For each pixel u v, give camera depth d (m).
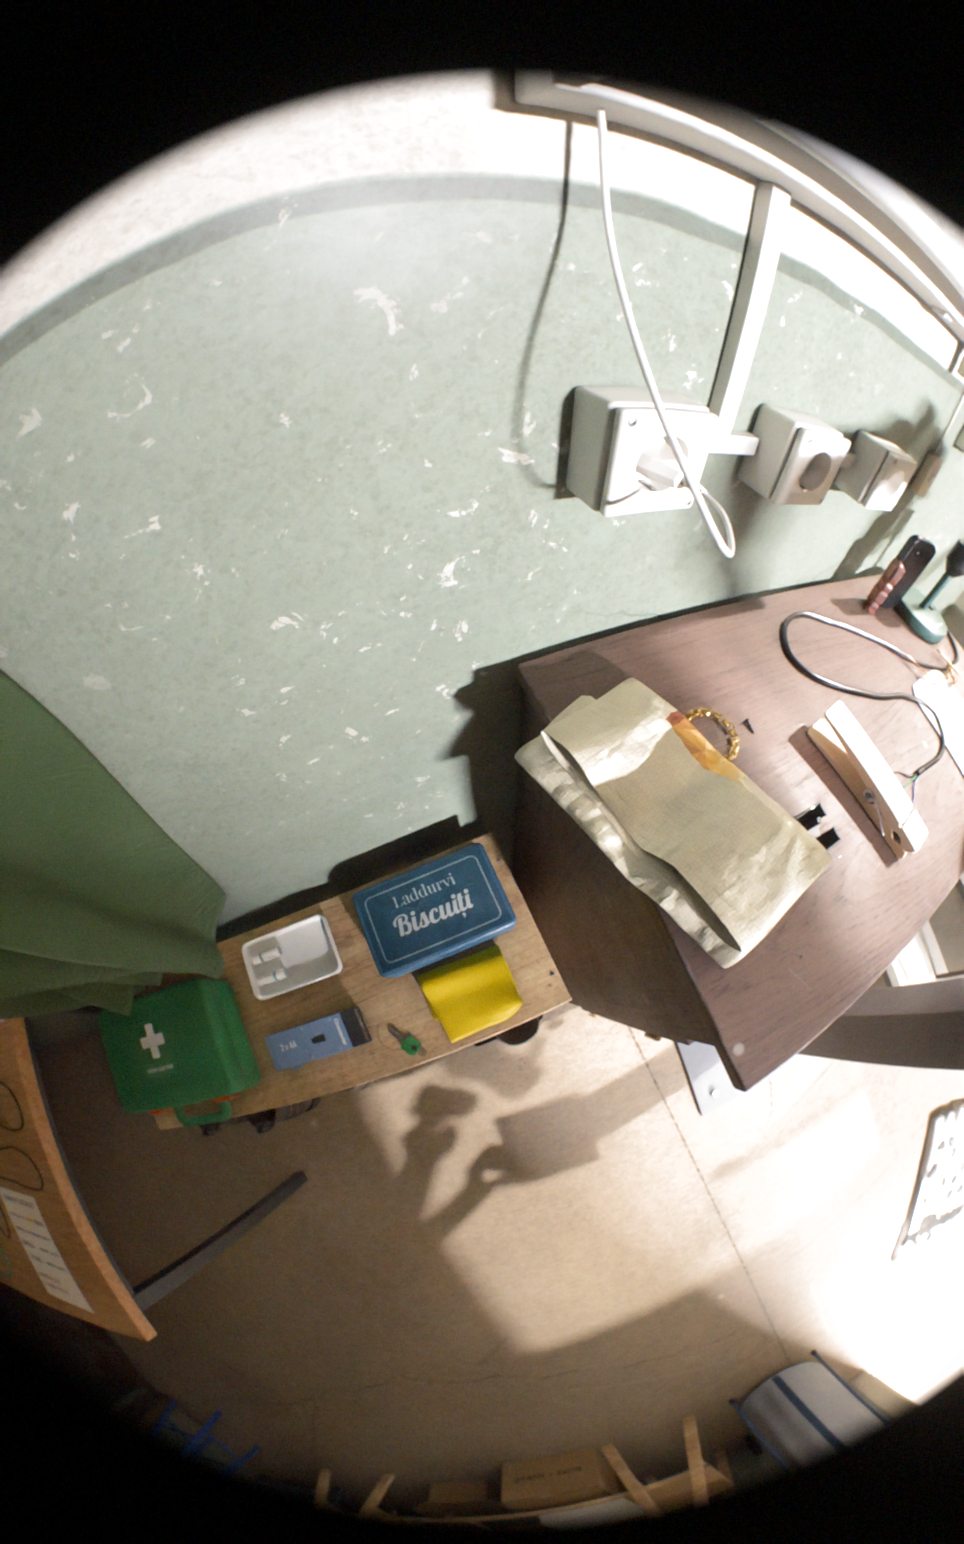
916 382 0.155
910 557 0.339
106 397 0.075
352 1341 0.559
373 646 0.292
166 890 0.386
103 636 0.171
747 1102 0.894
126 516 0.128
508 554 0.268
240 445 0.133
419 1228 0.771
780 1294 0.579
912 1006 0.415
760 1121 0.867
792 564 0.394
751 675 0.366
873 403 0.188
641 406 0.158
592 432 0.178
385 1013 0.551
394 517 0.210
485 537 0.248
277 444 0.143
